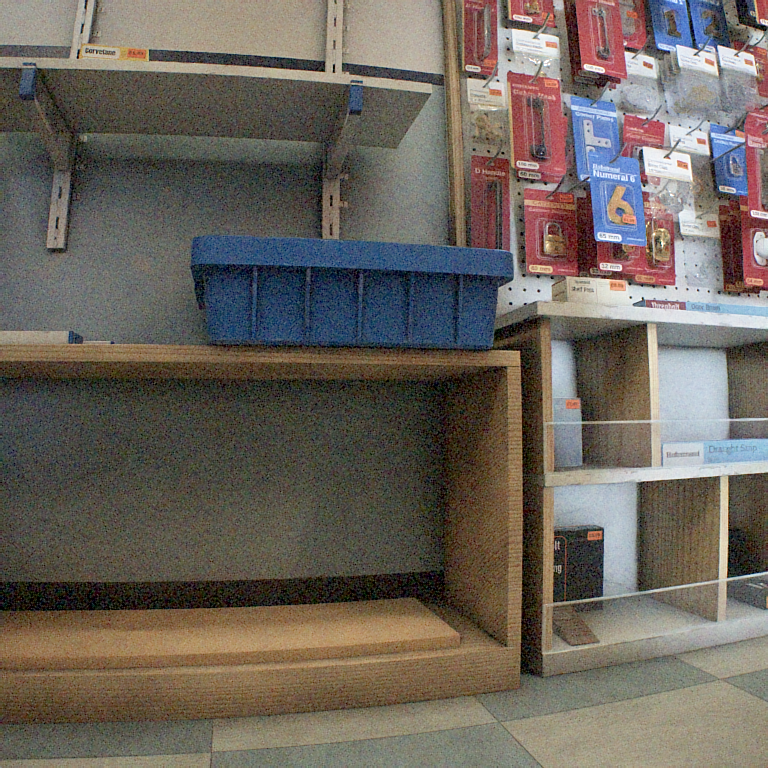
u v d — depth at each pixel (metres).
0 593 0.813
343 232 0.968
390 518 0.954
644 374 0.842
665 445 0.858
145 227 0.898
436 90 1.023
